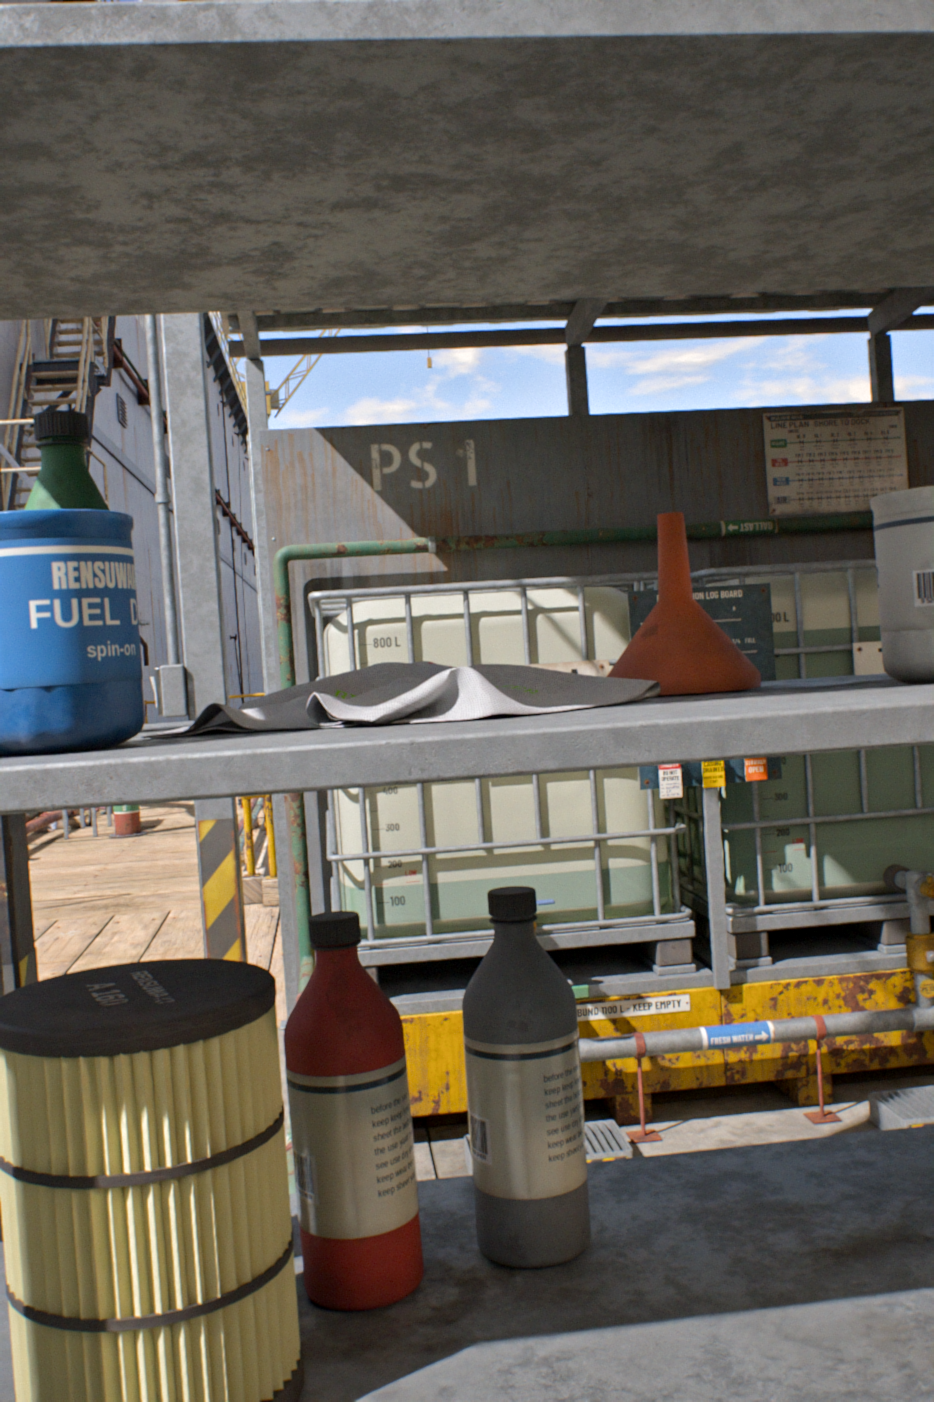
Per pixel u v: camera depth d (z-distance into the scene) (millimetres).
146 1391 670
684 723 613
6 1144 696
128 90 625
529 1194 872
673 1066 3591
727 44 618
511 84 647
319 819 4797
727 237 914
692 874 4076
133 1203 669
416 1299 846
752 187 816
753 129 723
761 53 630
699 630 890
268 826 7381
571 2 603
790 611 3678
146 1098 670
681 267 980
